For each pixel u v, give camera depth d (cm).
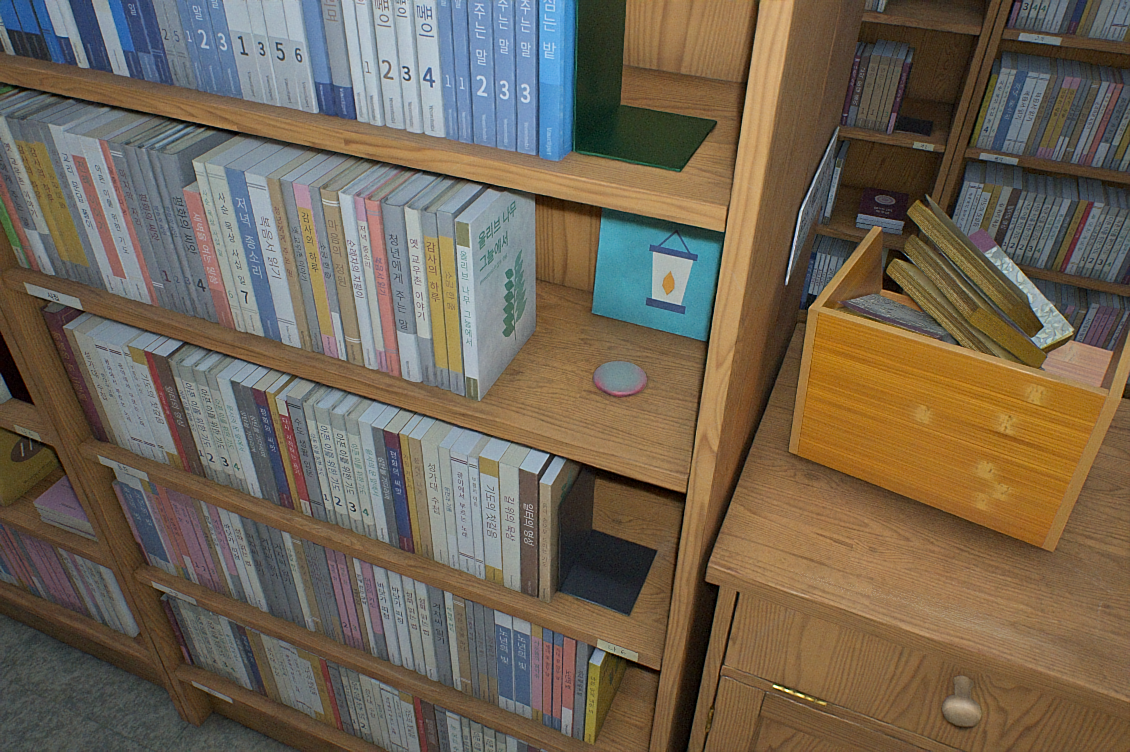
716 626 96.3
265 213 86.9
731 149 72.5
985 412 83.1
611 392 90.8
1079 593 86.7
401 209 79.9
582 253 104.1
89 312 116.5
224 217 89.7
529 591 105.8
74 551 147.6
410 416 100.9
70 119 93.1
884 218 249.6
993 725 88.1
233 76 78.8
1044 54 234.2
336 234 84.7
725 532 92.3
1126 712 78.2
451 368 89.1
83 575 158.3
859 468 95.8
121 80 83.0
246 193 86.5
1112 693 78.0
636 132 74.3
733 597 92.5
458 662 122.7
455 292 82.9
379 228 82.1
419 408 91.1
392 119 74.7
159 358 108.8
